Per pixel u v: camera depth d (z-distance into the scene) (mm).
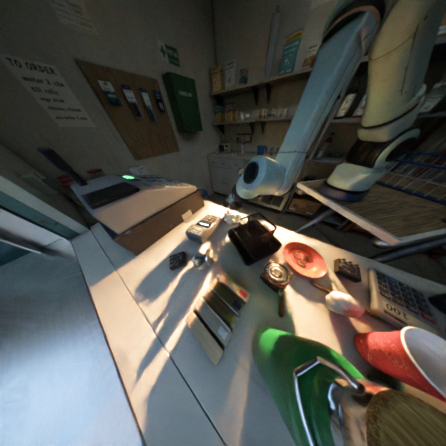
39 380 198
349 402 51
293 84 1210
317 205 1502
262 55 1205
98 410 174
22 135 643
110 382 193
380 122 290
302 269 316
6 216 360
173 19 980
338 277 302
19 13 537
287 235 424
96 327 249
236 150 2042
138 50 881
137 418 167
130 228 345
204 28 1201
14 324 260
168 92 1120
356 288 281
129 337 234
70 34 650
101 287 314
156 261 367
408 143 317
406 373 144
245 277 315
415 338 163
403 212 382
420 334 157
